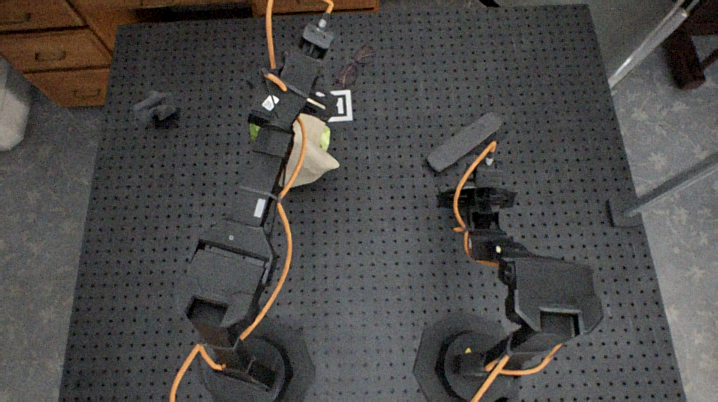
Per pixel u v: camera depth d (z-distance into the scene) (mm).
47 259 1834
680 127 1933
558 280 524
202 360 922
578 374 891
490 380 598
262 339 870
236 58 1154
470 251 772
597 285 944
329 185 1035
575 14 1165
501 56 1131
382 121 1083
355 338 926
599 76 1104
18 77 2001
